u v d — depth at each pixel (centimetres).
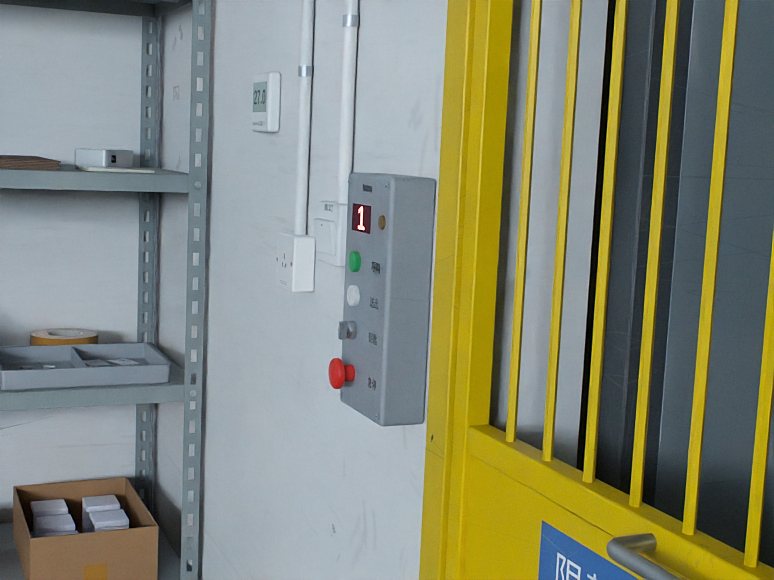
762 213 125.4
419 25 134.4
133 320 271.5
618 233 122.0
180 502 253.1
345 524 158.8
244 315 204.3
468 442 114.4
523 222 106.0
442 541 119.8
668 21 85.5
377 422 132.6
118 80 262.3
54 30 254.9
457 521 116.7
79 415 269.2
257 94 187.8
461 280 115.2
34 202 258.2
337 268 160.6
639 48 118.2
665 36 85.8
